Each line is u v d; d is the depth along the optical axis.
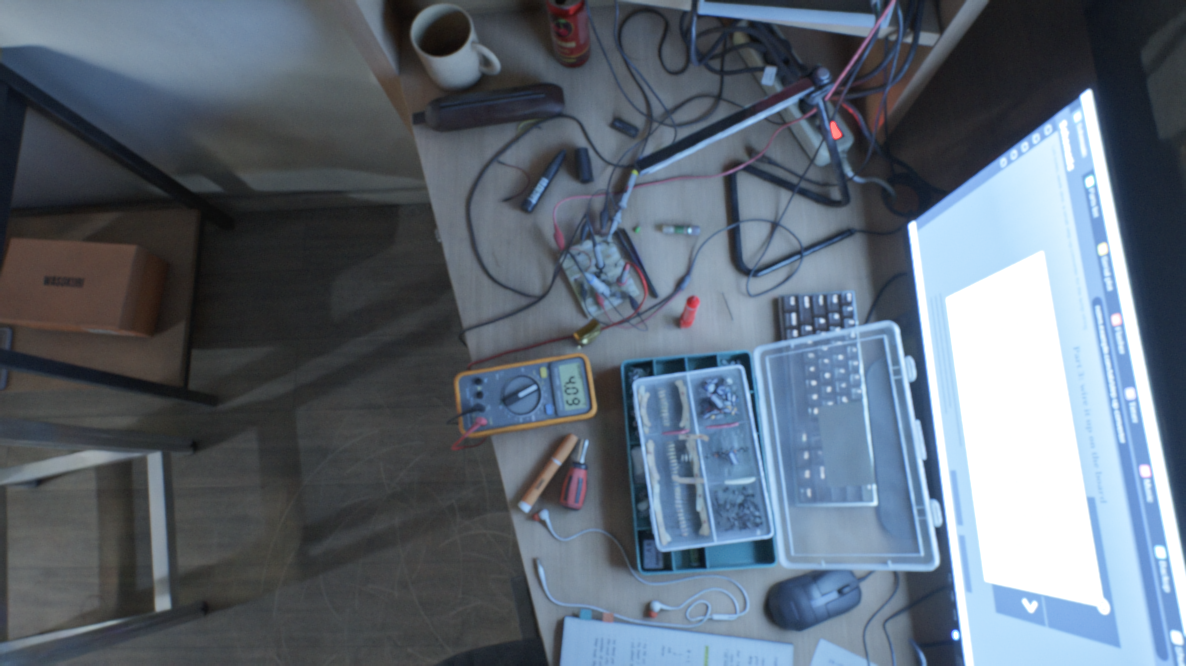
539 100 1.033
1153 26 1.022
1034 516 0.657
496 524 1.667
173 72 1.283
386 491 1.703
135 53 1.226
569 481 0.922
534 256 1.022
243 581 1.681
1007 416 0.695
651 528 0.897
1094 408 0.582
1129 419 0.546
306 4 1.112
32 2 1.094
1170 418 0.517
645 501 0.914
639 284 1.001
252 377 1.789
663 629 0.894
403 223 1.850
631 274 1.005
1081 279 0.594
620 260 1.002
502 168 1.055
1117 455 0.558
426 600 1.642
